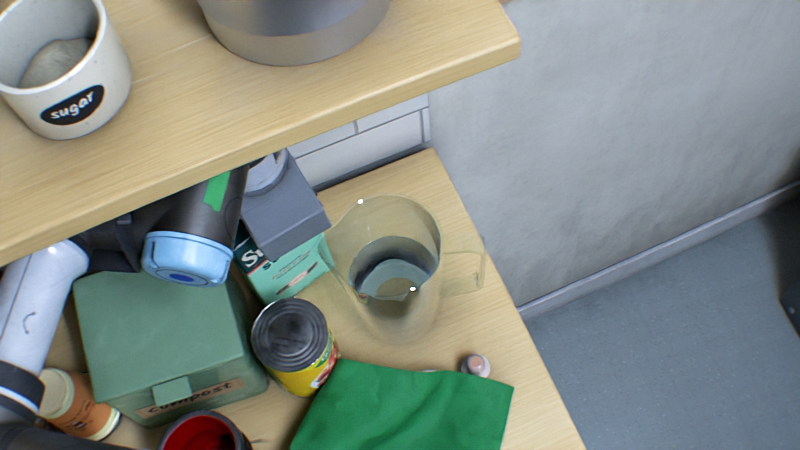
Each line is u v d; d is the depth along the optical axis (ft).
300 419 2.963
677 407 5.744
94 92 1.644
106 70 1.646
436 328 3.061
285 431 2.949
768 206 6.163
